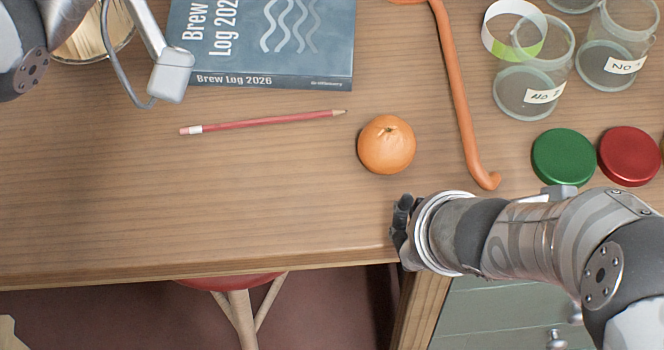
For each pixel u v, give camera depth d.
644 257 0.320
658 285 0.313
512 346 1.347
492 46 0.883
